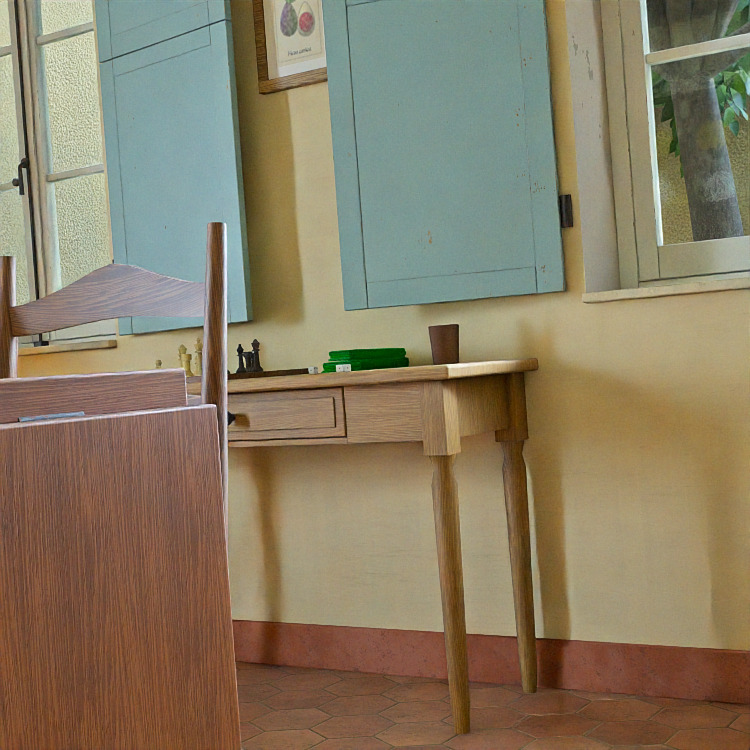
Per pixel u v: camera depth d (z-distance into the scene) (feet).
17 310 5.331
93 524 2.851
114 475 2.916
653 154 9.456
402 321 9.860
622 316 8.892
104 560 2.873
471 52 9.206
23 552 2.676
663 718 8.331
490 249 9.200
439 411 8.240
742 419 8.471
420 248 9.386
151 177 10.935
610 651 9.007
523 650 9.170
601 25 9.581
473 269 9.249
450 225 9.300
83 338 12.628
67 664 2.762
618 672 8.982
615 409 8.950
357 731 8.538
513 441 9.119
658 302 8.748
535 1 9.024
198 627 3.129
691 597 8.713
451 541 8.271
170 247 10.816
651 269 9.446
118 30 11.131
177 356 11.110
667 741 7.844
